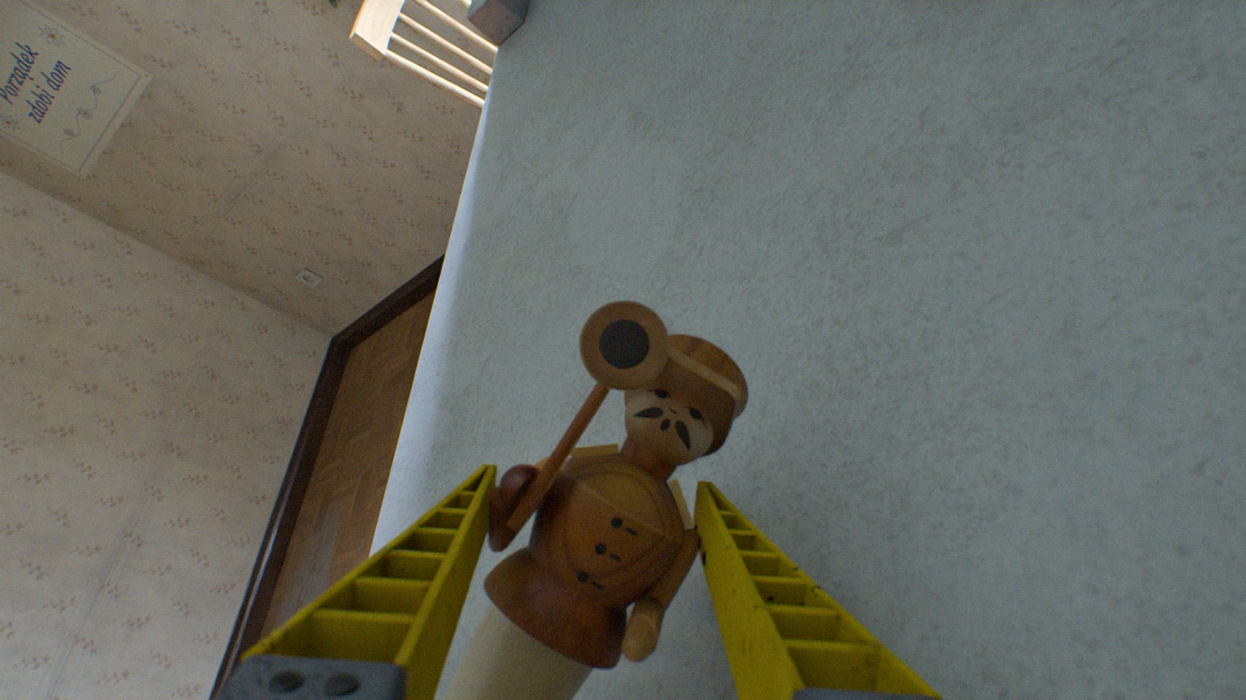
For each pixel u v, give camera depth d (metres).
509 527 0.189
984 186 0.239
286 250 2.818
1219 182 0.190
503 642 0.186
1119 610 0.163
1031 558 0.179
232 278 2.958
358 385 3.031
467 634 0.313
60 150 2.471
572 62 0.532
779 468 0.243
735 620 0.152
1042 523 0.181
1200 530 0.159
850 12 0.332
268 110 2.316
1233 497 0.158
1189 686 0.149
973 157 0.247
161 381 2.677
